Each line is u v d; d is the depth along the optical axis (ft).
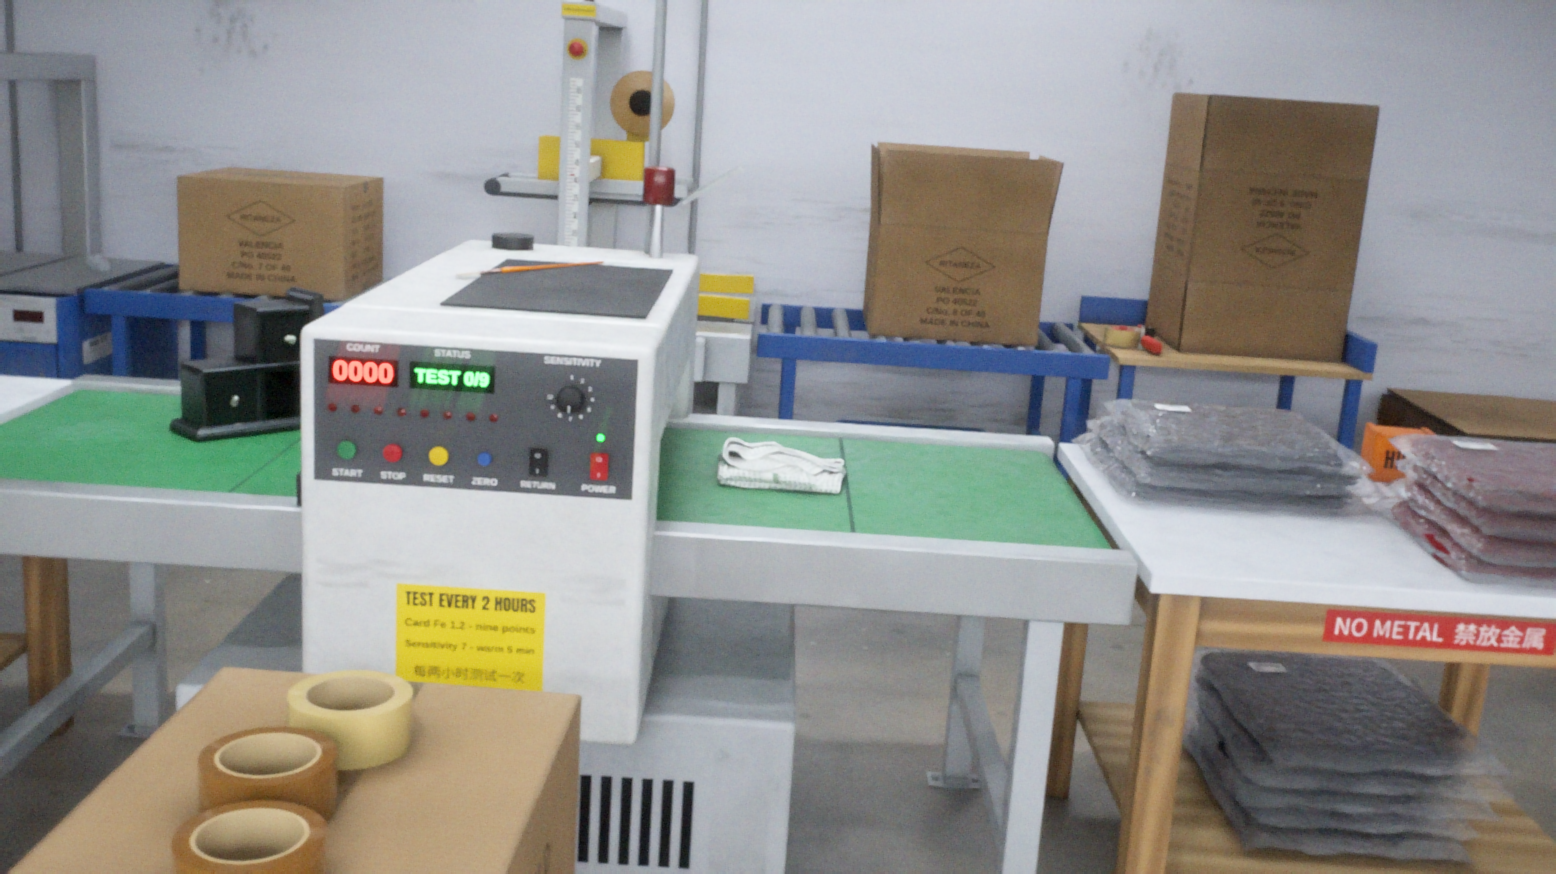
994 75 16.731
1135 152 16.909
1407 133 16.847
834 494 8.085
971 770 10.201
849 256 17.185
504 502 6.613
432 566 6.681
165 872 3.759
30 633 9.655
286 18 16.635
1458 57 16.661
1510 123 16.817
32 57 15.294
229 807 3.771
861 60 16.703
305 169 17.000
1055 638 7.227
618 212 17.088
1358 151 14.893
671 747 7.291
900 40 16.653
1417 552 7.739
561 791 4.635
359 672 4.631
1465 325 17.323
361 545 6.661
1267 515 8.244
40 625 9.642
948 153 14.670
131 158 16.983
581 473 6.581
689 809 7.359
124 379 9.450
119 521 7.105
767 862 7.424
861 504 7.931
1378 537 7.963
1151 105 16.794
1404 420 16.688
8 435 8.152
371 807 4.146
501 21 16.630
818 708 11.031
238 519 7.099
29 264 16.014
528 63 16.729
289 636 7.912
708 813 7.367
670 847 7.409
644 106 15.299
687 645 8.155
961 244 14.952
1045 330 16.831
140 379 9.479
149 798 4.116
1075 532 7.687
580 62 13.992
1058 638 7.227
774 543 7.112
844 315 16.327
